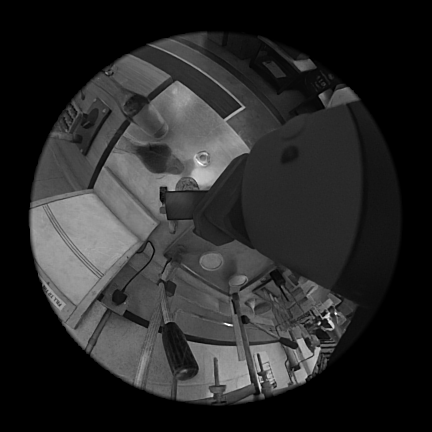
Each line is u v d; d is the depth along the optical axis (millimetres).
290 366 399
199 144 332
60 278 88
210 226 103
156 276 431
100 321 144
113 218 347
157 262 492
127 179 346
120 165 323
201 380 167
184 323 375
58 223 135
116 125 259
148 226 391
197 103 274
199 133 318
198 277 518
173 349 60
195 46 446
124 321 211
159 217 413
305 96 776
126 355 124
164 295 179
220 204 79
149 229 396
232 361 313
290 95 798
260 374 111
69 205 188
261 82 746
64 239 140
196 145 333
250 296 660
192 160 350
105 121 238
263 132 1013
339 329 3151
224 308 602
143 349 101
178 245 451
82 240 192
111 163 313
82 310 94
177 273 525
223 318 565
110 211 350
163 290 199
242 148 346
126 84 187
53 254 95
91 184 339
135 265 381
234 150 348
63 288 84
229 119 948
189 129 309
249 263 526
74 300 93
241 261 515
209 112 291
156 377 113
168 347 62
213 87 777
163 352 209
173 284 266
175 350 59
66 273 108
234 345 420
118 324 188
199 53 519
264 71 599
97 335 106
